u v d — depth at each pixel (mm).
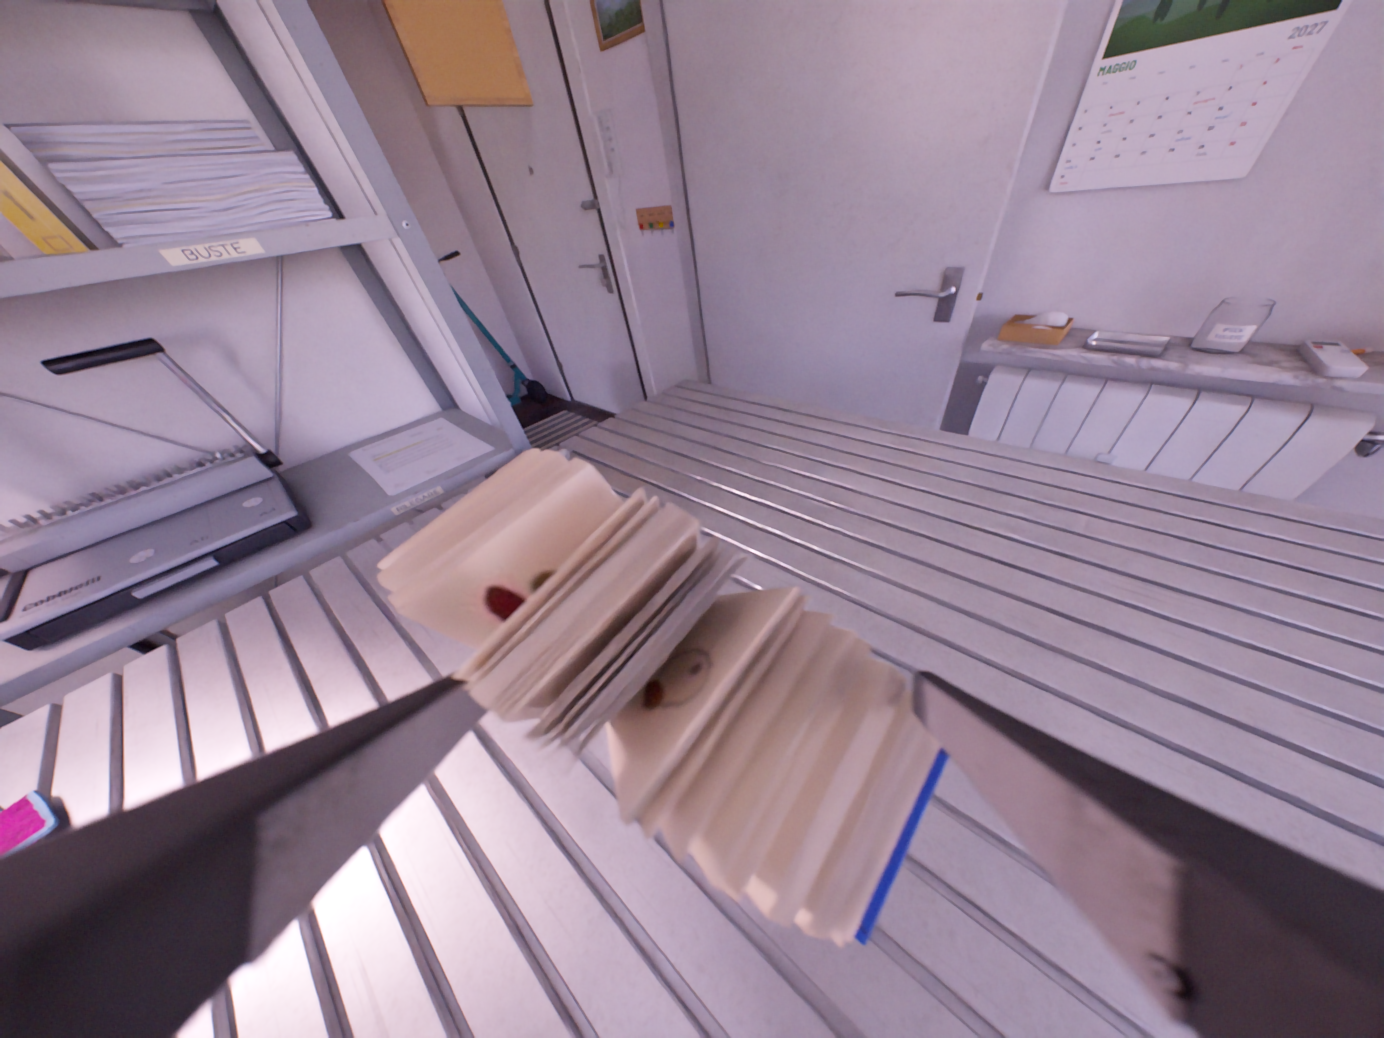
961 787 320
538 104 1784
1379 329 801
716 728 90
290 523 708
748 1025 241
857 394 1454
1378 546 447
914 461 665
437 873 313
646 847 312
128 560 635
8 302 640
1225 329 851
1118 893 53
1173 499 536
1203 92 769
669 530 106
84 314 690
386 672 460
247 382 853
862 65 949
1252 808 291
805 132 1092
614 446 816
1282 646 376
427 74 942
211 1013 269
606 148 1668
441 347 1072
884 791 107
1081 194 944
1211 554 463
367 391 1000
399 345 1008
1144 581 453
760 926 272
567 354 2880
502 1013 255
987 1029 238
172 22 643
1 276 425
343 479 869
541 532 122
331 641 504
